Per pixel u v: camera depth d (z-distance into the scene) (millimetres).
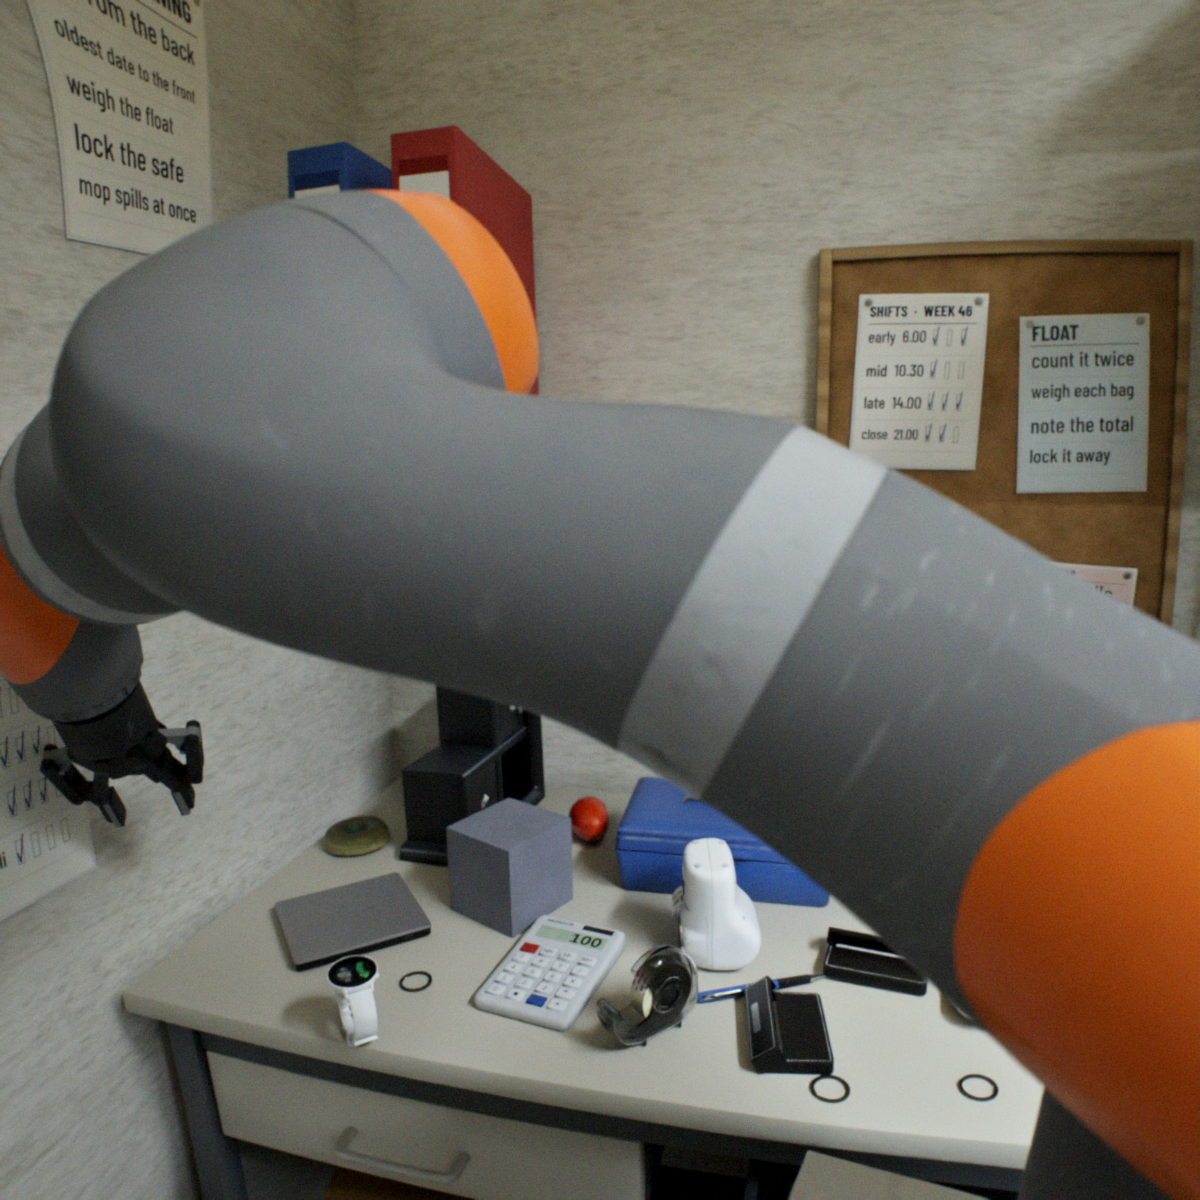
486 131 1180
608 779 1314
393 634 271
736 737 256
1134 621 234
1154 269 995
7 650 570
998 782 220
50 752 719
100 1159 815
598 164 1151
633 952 889
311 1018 790
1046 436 1062
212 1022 794
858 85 1052
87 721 663
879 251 1068
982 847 221
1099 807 206
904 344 1084
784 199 1101
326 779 1213
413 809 1101
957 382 1076
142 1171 866
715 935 837
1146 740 207
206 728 976
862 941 884
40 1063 748
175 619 925
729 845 969
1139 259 998
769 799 261
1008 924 218
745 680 249
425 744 1385
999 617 234
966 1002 239
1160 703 211
